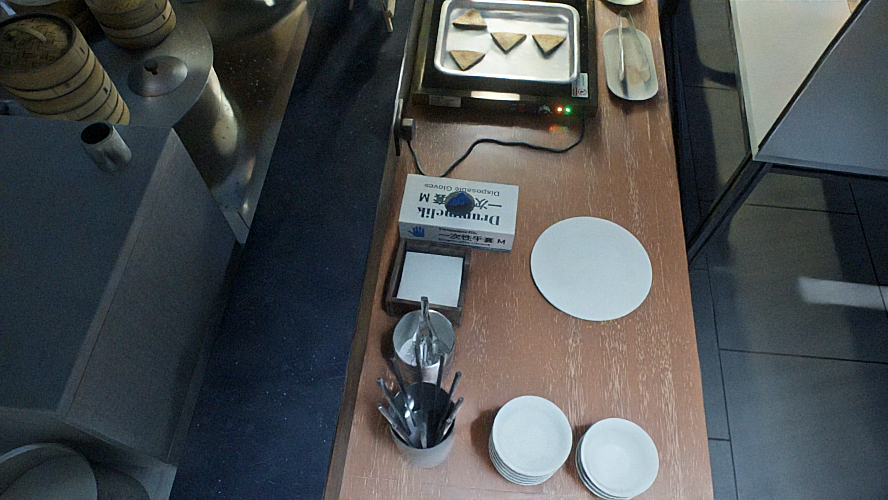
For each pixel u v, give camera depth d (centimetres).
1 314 67.2
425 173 127.0
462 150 130.2
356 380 102.0
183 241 86.5
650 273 113.9
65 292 68.6
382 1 123.7
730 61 265.3
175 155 82.1
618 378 105.5
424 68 135.8
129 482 85.7
